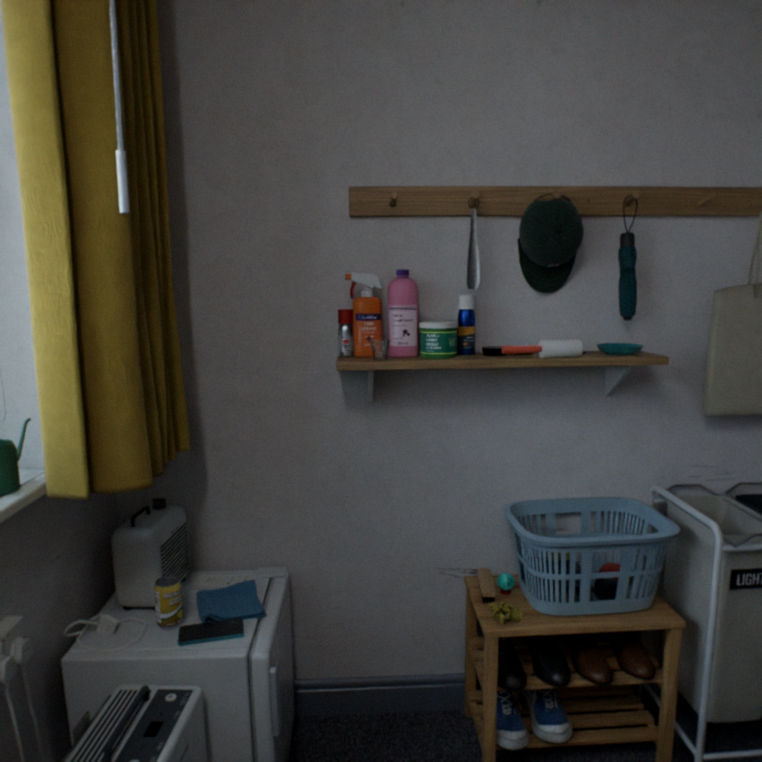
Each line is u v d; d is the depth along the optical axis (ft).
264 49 5.307
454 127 5.481
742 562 4.979
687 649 5.506
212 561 5.992
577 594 5.354
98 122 3.671
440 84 5.420
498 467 5.981
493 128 5.498
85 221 3.713
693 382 5.943
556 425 5.944
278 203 5.511
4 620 3.912
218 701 4.532
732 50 5.486
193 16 5.239
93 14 3.590
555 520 5.981
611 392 5.792
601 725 5.634
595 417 5.950
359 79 5.382
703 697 5.033
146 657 4.464
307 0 5.262
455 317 5.740
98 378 3.839
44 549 4.481
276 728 4.573
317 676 6.231
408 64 5.382
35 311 3.720
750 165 5.651
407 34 5.343
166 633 4.781
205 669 4.488
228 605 5.147
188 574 5.800
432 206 5.520
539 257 5.409
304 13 5.277
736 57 5.497
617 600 5.241
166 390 4.641
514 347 5.210
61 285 3.668
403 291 5.344
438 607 6.176
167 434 4.689
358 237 5.589
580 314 5.791
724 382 5.672
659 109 5.538
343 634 6.173
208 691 4.516
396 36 5.341
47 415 3.803
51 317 3.697
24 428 4.367
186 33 5.257
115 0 3.801
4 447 3.954
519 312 5.761
